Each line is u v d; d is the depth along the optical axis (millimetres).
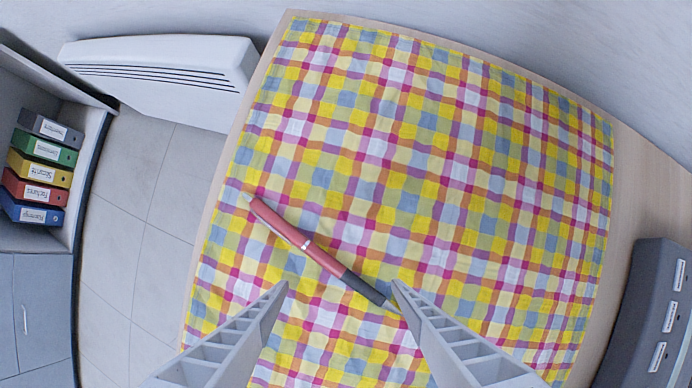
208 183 998
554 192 202
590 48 196
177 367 63
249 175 220
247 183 219
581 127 208
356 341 197
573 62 229
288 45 235
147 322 936
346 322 200
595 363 173
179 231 980
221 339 91
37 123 678
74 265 968
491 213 204
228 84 412
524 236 200
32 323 626
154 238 983
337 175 215
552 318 187
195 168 1010
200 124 757
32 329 620
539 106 214
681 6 81
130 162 1040
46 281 738
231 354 75
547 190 203
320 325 201
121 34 427
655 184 193
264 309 118
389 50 228
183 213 989
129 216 1005
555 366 179
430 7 253
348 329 199
